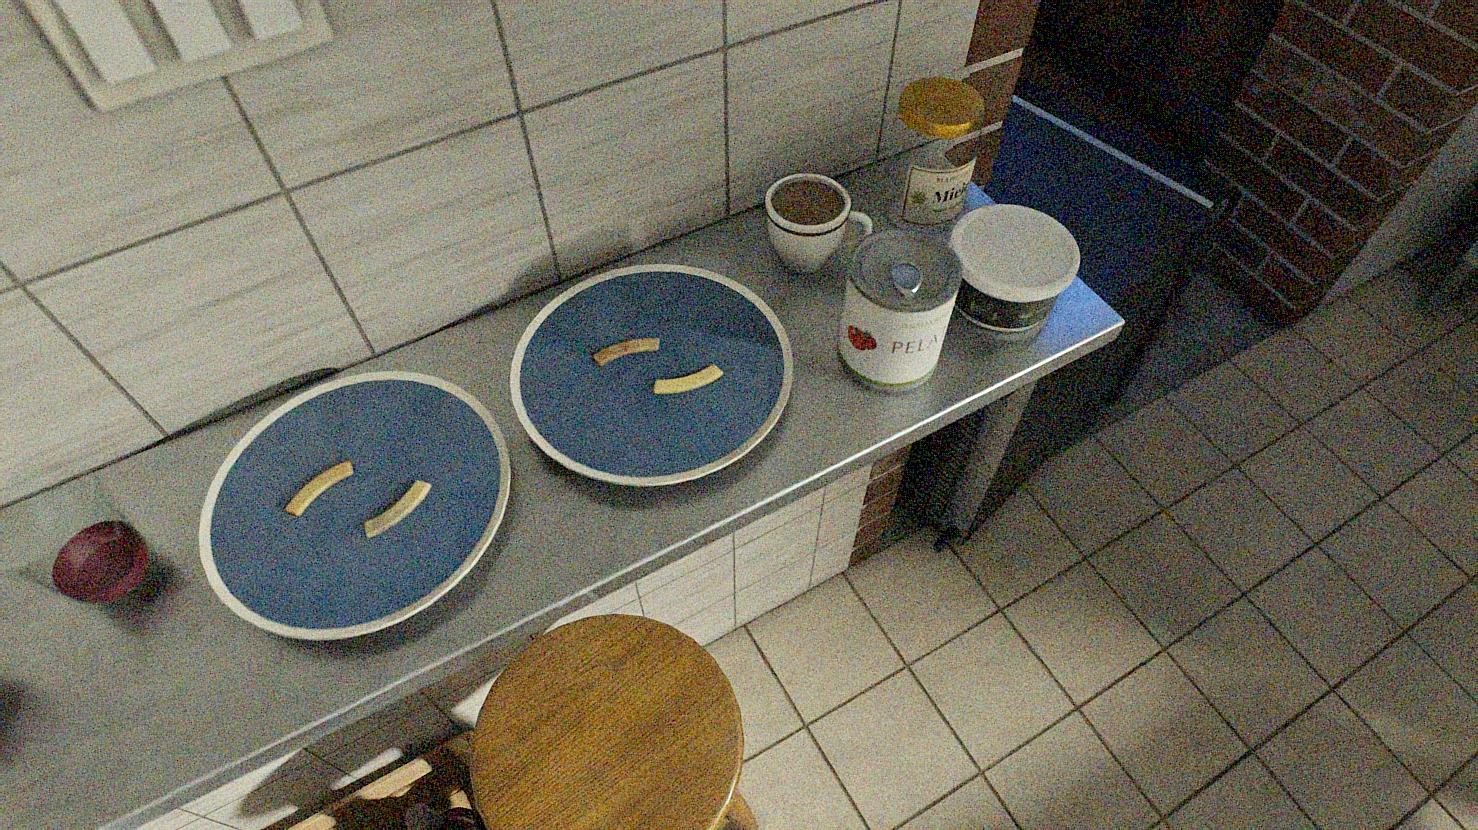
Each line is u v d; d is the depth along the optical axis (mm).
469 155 529
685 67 561
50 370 488
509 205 573
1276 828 1249
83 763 446
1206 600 1463
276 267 517
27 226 424
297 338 563
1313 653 1405
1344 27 1437
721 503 539
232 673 475
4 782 439
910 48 651
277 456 538
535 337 594
